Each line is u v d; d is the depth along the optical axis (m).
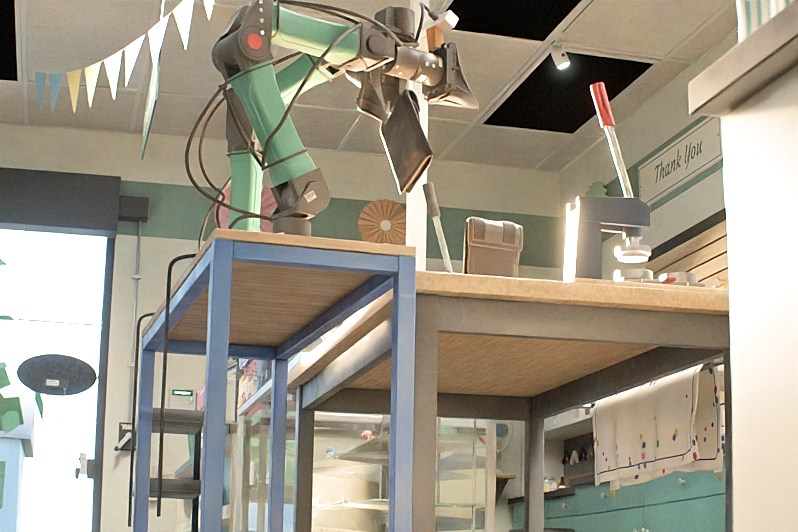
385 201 8.112
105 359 7.636
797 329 1.132
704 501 5.306
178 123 7.688
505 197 8.340
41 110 7.477
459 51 6.599
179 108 7.444
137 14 6.191
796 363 1.129
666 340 2.409
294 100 2.229
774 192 1.189
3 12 6.098
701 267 6.395
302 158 2.247
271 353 2.899
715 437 2.729
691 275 2.542
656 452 2.863
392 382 2.073
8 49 6.541
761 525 1.162
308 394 3.268
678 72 6.782
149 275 7.700
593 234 2.516
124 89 7.134
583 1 5.924
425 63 2.442
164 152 7.874
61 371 7.598
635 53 6.540
